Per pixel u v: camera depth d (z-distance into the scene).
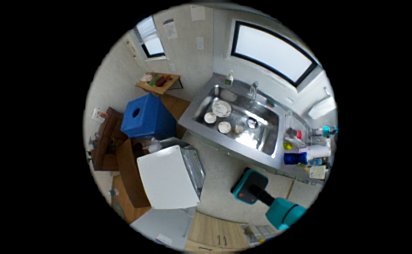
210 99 0.767
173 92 1.499
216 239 0.373
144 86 0.912
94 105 0.404
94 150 0.426
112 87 0.651
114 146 0.915
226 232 0.519
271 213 0.272
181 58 0.652
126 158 0.817
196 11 0.164
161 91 0.839
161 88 0.859
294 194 0.737
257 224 0.723
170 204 0.349
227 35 0.318
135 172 0.760
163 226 0.300
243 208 0.931
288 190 0.938
